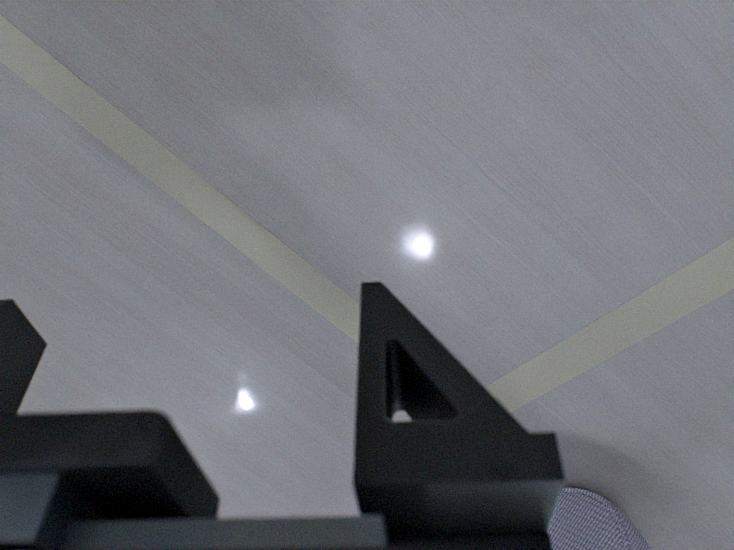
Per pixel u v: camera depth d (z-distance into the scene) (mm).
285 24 338
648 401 431
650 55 302
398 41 328
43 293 526
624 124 324
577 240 371
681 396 421
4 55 394
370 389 102
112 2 355
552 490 90
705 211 341
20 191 462
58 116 412
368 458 93
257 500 638
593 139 333
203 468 627
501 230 380
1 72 403
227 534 69
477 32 316
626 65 307
